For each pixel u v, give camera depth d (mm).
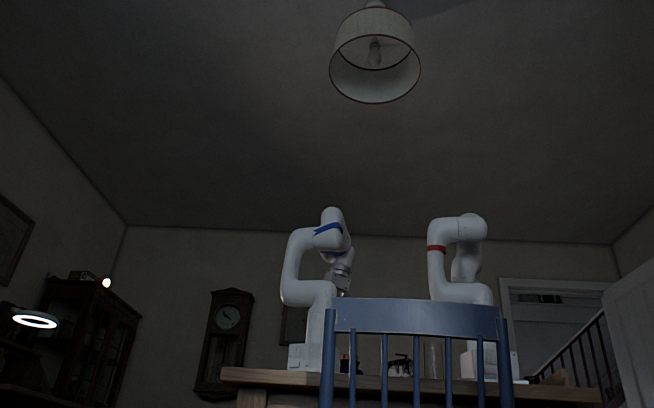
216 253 4089
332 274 1681
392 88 2114
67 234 3385
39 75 2681
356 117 2817
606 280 3832
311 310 1347
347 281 1718
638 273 3339
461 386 1096
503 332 987
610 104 2585
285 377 1121
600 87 2484
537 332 5711
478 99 2620
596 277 3848
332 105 2741
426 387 1098
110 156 3337
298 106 2767
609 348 5581
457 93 2592
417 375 958
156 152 3259
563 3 2077
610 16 2118
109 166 3450
